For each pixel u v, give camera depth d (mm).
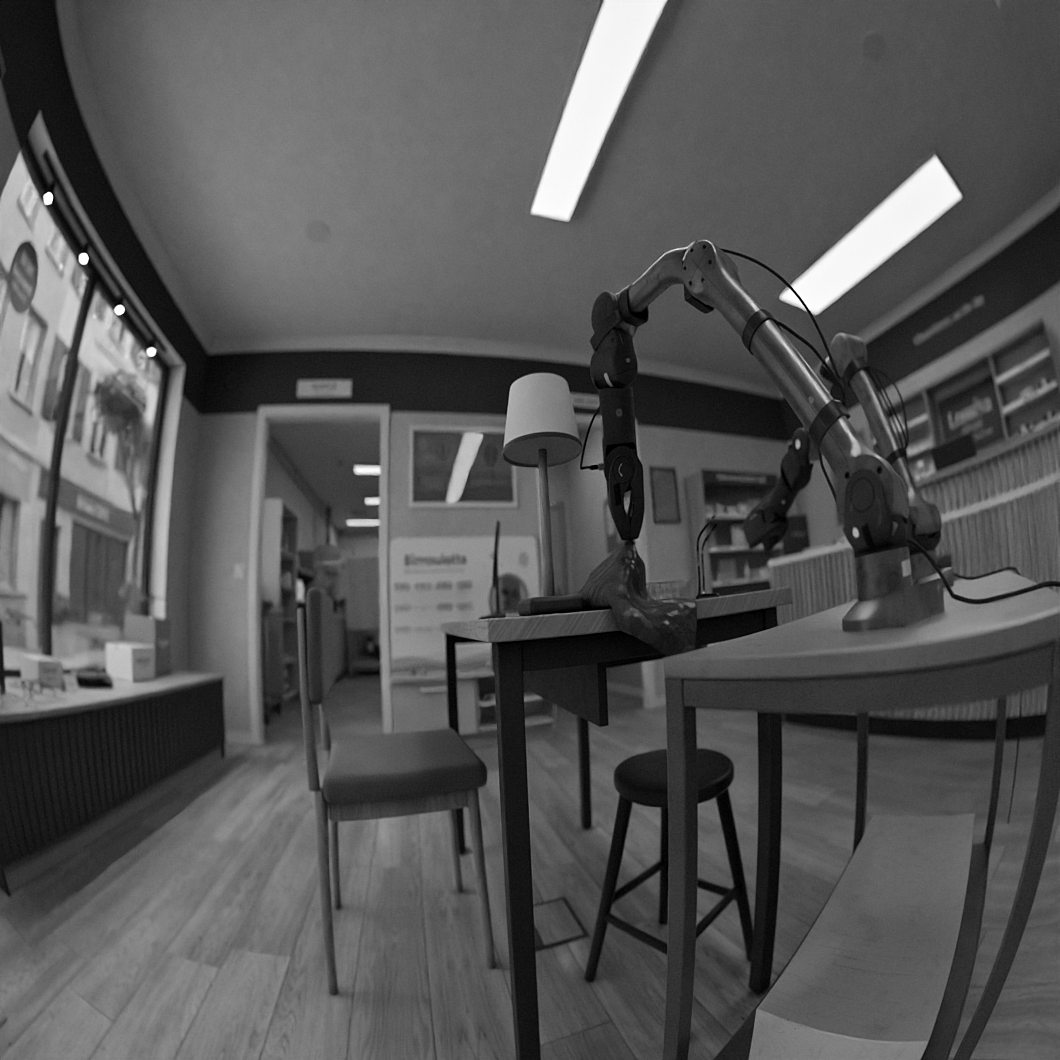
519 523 3811
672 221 2645
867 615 350
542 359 4101
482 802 2114
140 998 472
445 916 1177
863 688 263
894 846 558
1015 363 1960
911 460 3209
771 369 485
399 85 1713
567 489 6596
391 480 3560
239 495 3176
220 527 3093
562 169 2245
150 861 1073
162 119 1383
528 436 743
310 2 1229
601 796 2075
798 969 408
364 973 888
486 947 956
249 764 2454
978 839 714
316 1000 754
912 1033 191
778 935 860
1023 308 1774
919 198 1960
